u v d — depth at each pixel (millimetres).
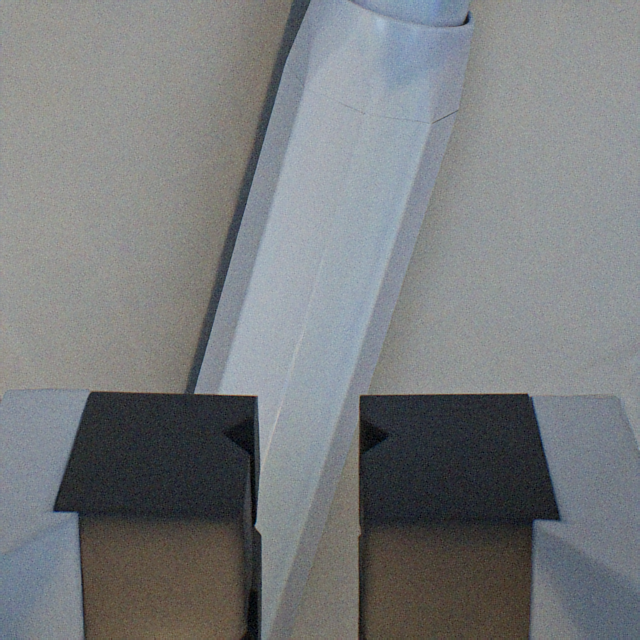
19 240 140
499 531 83
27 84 134
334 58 127
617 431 91
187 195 141
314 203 131
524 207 149
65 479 87
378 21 125
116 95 136
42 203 139
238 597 85
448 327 153
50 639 83
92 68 135
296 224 132
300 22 137
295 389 136
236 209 143
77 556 84
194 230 143
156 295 145
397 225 131
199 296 146
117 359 147
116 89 136
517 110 145
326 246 131
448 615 84
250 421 94
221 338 140
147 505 85
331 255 131
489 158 146
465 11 128
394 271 135
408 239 135
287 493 140
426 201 135
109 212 141
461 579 84
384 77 126
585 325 156
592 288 155
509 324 154
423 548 83
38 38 133
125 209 141
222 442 91
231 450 90
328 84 128
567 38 143
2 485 87
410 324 152
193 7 134
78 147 137
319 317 133
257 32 137
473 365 156
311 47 129
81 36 133
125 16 133
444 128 131
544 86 145
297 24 137
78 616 85
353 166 128
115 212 141
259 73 138
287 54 138
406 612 84
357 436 156
